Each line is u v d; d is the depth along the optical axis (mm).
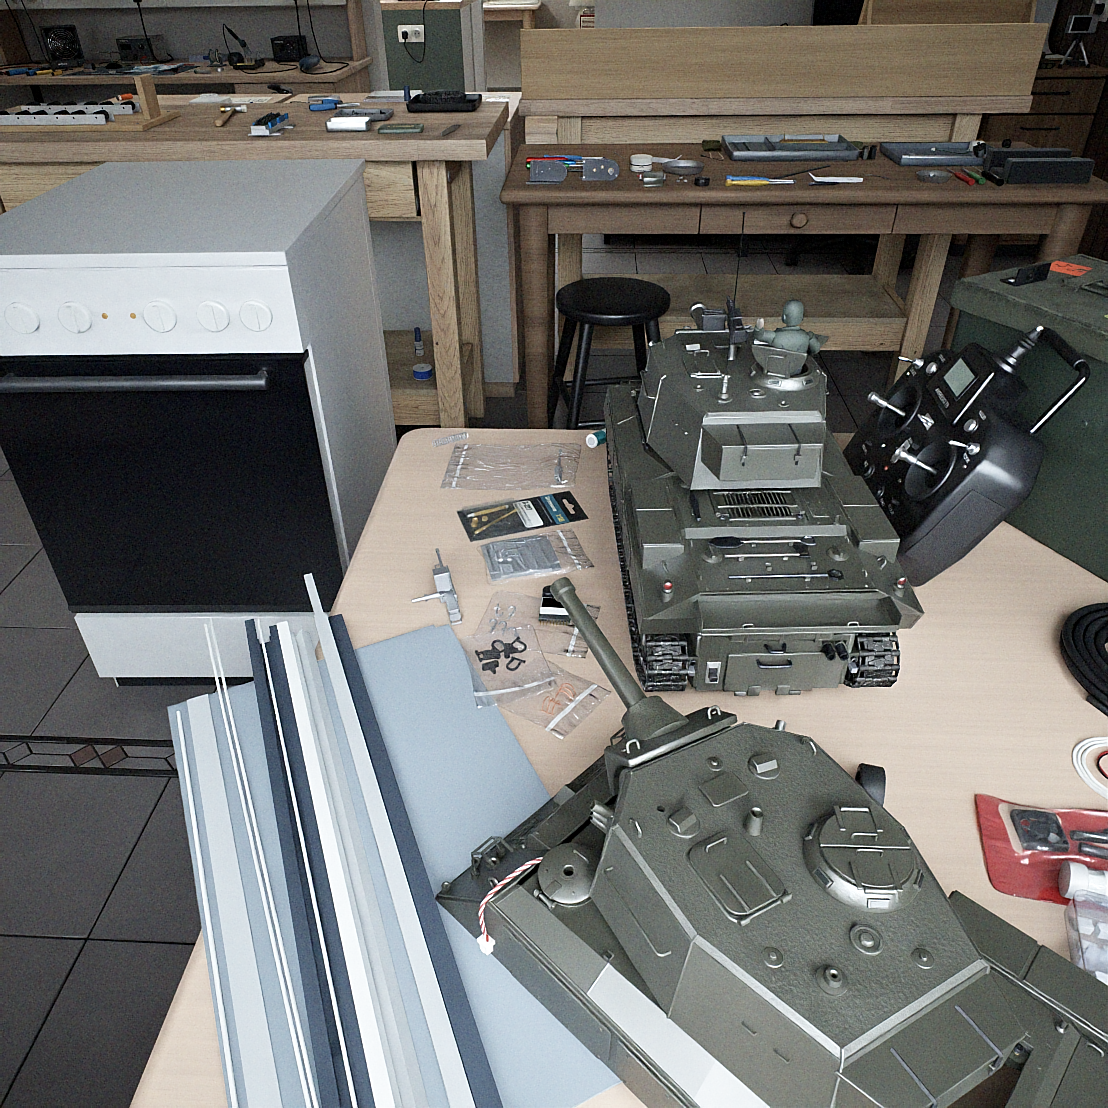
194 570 1469
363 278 1635
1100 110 3454
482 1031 419
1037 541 756
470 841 508
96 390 1239
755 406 575
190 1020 430
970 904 426
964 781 544
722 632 495
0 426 1314
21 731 1603
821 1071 318
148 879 1345
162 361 1251
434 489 843
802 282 2832
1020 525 765
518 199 1850
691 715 459
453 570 734
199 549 1444
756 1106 355
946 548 657
